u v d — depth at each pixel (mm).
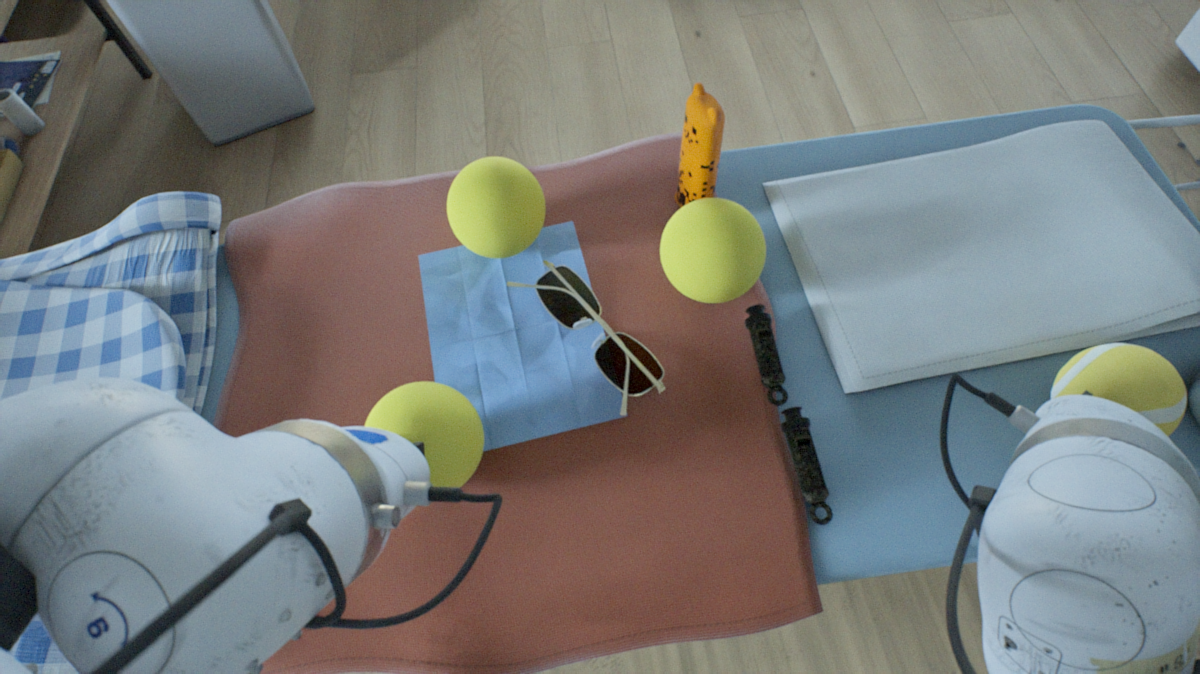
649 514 443
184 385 478
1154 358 408
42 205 1639
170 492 219
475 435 424
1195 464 441
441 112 1952
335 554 260
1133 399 399
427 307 532
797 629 589
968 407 468
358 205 584
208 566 211
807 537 430
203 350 520
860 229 540
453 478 415
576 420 478
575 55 2041
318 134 1934
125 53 2015
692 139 489
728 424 471
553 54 2048
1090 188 535
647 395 485
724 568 422
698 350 501
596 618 414
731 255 463
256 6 1693
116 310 515
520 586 424
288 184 1846
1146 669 259
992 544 284
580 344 508
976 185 558
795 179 572
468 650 408
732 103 1906
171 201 559
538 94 1966
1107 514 264
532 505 451
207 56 1728
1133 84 1860
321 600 259
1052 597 264
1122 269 498
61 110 1793
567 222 566
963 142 587
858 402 475
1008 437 456
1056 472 293
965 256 524
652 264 541
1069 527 265
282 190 1836
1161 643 252
